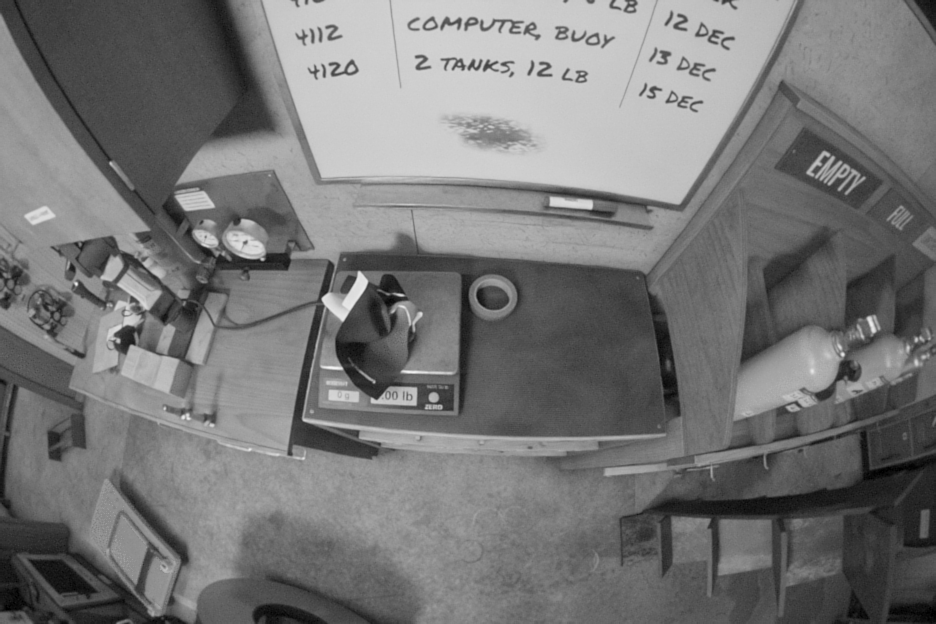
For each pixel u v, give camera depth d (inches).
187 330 28.84
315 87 16.30
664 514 46.02
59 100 4.64
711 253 21.79
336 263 31.97
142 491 50.68
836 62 8.27
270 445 25.83
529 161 21.24
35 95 3.65
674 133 17.21
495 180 22.96
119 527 40.79
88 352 28.46
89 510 45.35
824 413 19.25
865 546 10.75
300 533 51.36
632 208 23.09
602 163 20.57
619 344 28.50
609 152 19.64
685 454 22.96
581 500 54.95
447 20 12.89
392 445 47.61
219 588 33.07
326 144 20.36
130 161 9.16
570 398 26.51
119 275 19.02
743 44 10.42
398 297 26.57
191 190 23.59
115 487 45.00
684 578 46.21
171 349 28.18
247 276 28.21
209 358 29.00
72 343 57.20
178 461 54.94
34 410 53.66
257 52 13.91
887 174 11.04
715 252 21.28
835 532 17.59
